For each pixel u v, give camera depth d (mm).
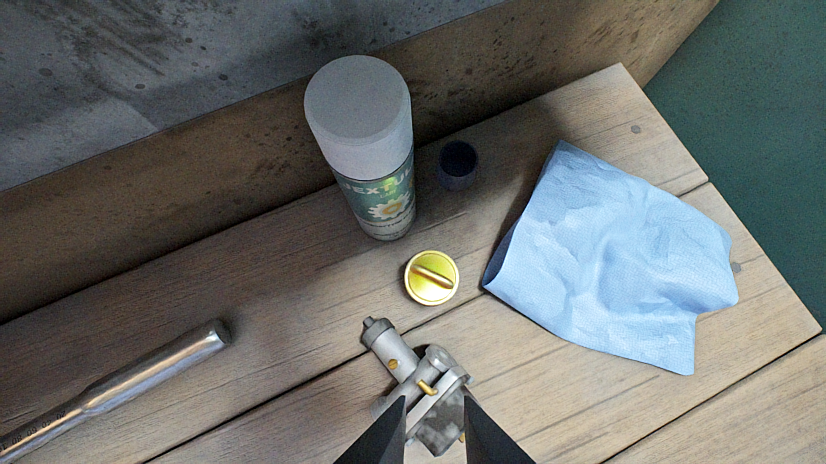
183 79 233
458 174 415
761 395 355
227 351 361
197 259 387
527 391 353
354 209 324
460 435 289
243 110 278
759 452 340
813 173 452
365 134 206
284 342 364
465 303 380
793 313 378
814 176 453
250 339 364
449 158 420
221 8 205
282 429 341
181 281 380
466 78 371
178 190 326
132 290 377
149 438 338
